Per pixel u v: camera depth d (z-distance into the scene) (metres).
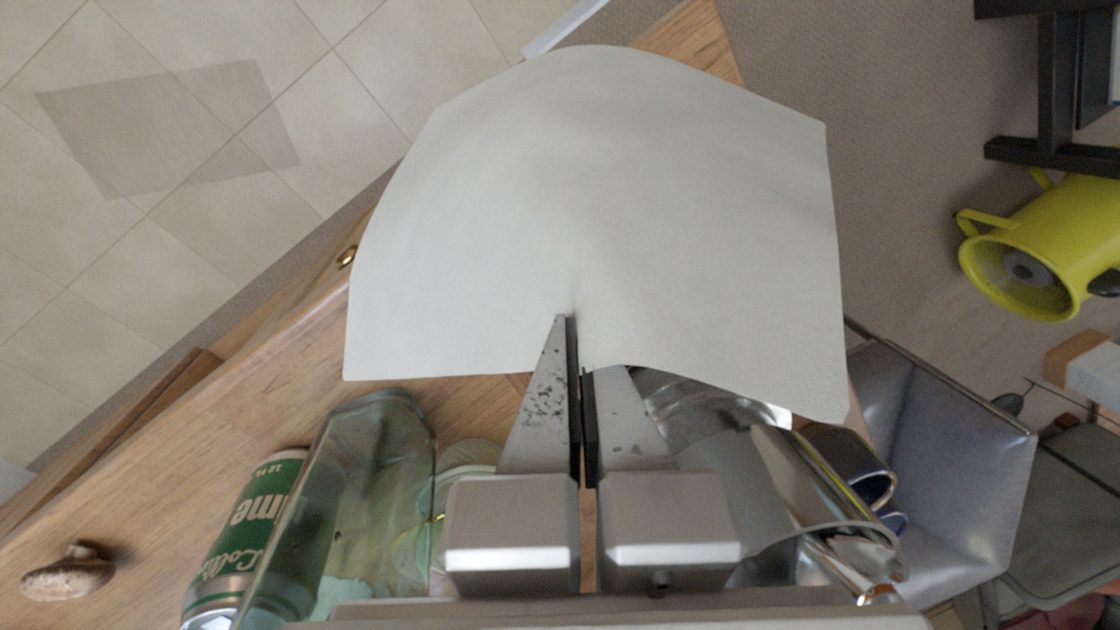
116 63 0.901
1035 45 1.258
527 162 0.148
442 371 0.174
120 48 0.891
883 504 0.419
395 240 0.247
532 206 0.127
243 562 0.246
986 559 1.271
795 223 0.110
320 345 0.296
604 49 0.238
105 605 0.377
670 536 0.052
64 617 0.375
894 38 1.174
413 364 0.200
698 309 0.082
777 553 0.184
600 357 0.079
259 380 0.300
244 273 1.154
